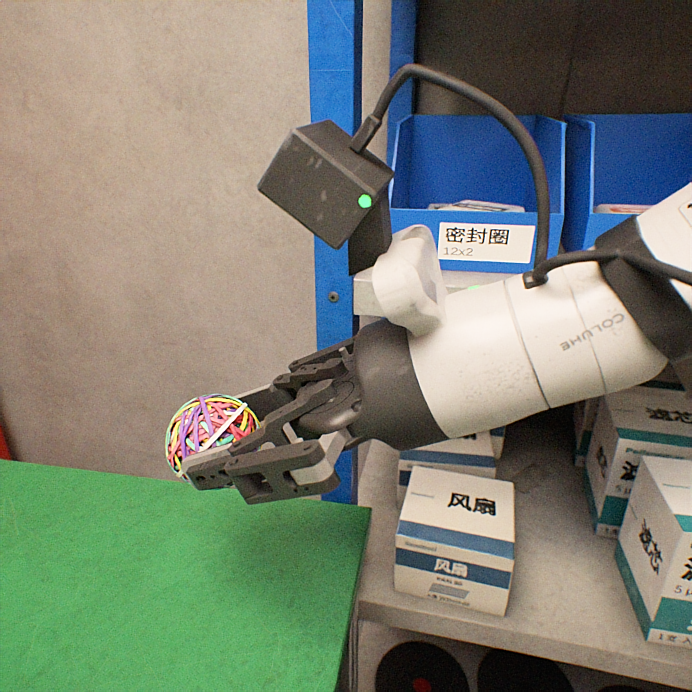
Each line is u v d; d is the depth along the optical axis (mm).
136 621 395
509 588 655
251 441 294
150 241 1009
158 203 972
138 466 1270
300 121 858
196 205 958
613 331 232
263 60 832
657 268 209
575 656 601
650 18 711
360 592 649
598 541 723
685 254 219
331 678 357
